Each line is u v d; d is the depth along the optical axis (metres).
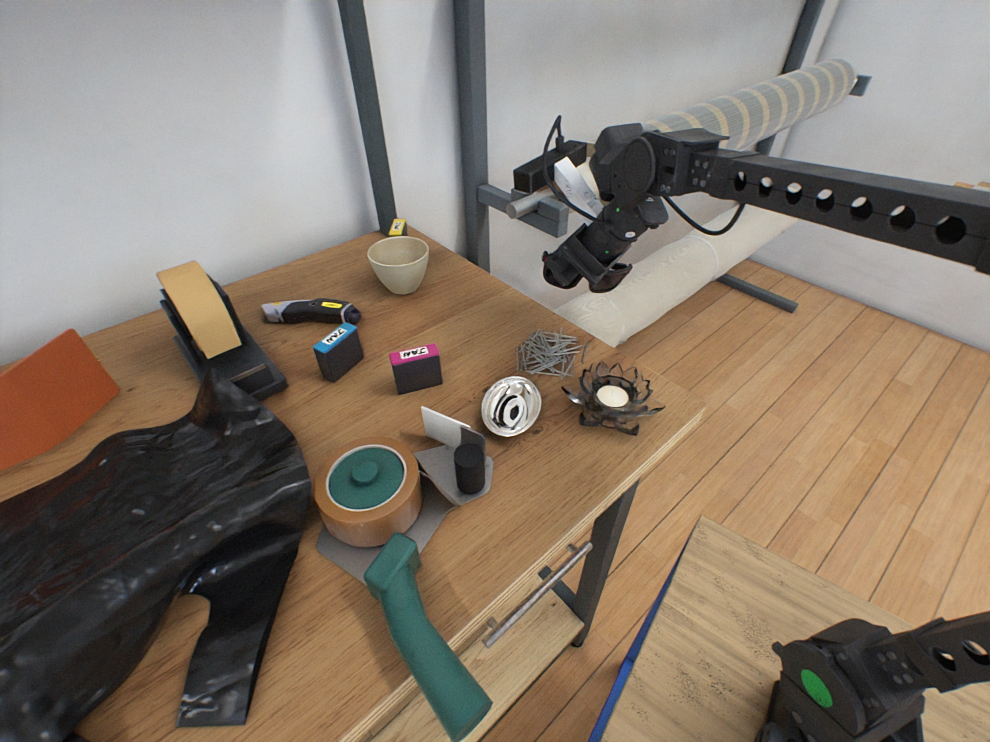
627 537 1.437
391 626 0.390
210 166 0.758
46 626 0.347
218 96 0.719
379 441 0.513
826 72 1.508
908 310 2.190
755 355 2.044
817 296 2.365
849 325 2.190
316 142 0.847
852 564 1.368
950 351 2.048
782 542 1.420
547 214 0.944
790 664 0.449
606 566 0.923
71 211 0.674
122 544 0.481
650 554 1.397
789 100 1.368
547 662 1.028
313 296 0.813
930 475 1.587
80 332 0.755
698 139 0.442
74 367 0.584
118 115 0.656
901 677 0.371
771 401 1.844
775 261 2.540
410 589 0.408
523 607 0.524
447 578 0.455
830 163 2.161
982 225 0.260
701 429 1.744
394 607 0.396
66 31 0.586
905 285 2.155
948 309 2.078
